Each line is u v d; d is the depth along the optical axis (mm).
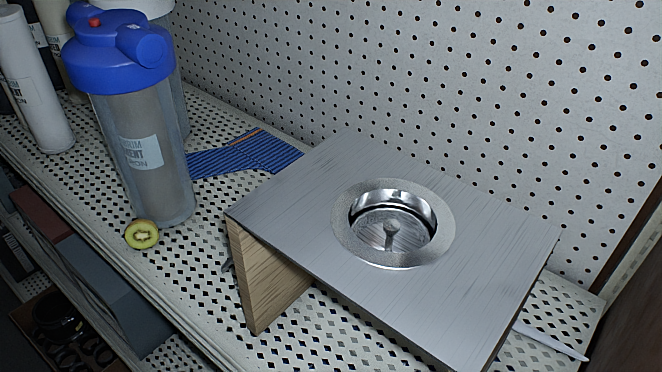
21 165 767
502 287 354
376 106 682
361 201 433
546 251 383
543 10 462
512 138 562
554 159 539
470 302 343
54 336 1129
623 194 505
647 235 501
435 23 573
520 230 401
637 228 535
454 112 598
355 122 729
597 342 527
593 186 524
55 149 792
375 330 546
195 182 971
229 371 535
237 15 781
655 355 290
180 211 676
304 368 509
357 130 735
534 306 680
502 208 422
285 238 390
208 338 524
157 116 572
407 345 532
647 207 515
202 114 898
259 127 865
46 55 913
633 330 386
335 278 359
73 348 1193
